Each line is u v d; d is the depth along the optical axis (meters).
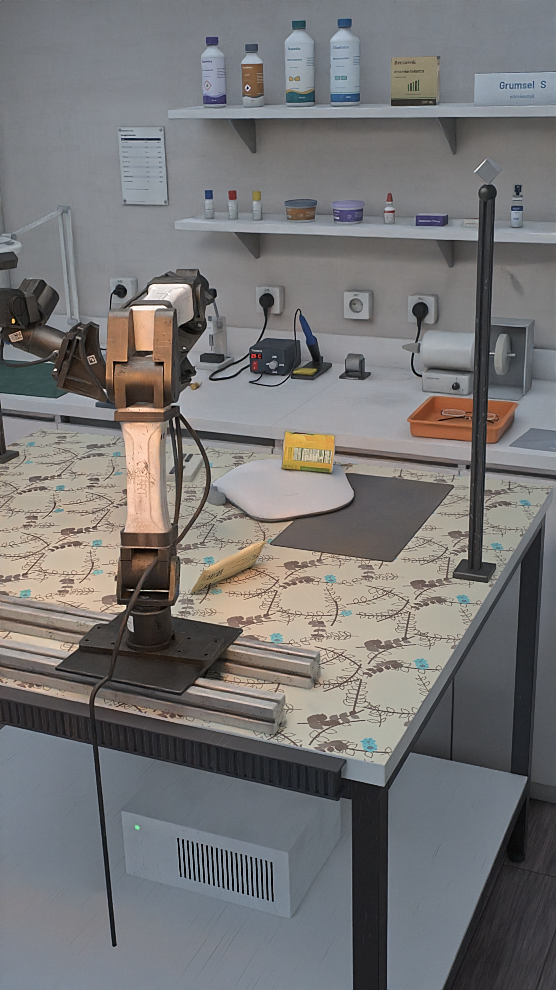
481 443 1.900
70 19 3.282
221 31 3.114
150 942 2.127
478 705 2.779
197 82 3.189
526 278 2.999
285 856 2.126
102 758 2.686
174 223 3.361
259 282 3.312
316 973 2.044
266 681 1.678
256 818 2.217
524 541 2.159
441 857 2.324
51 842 2.406
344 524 2.211
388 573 2.007
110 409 2.928
